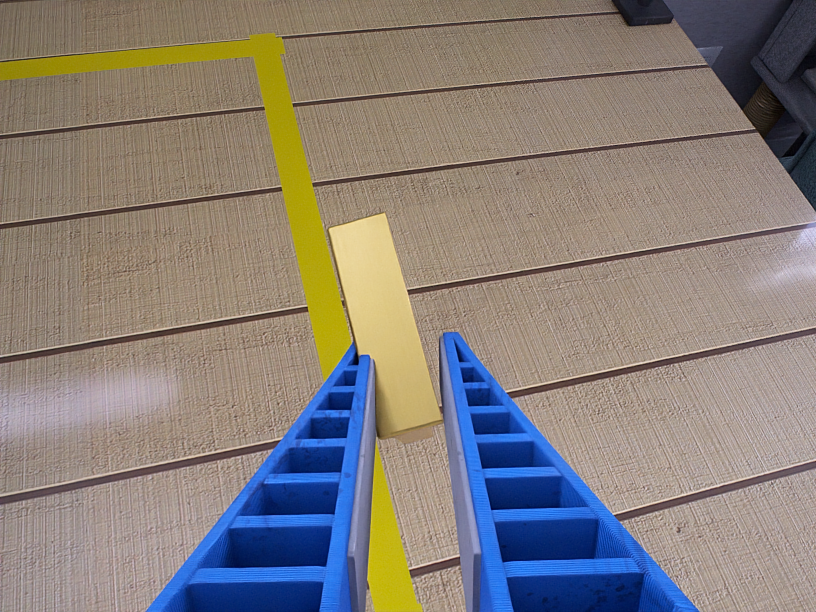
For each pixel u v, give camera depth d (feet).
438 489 1.486
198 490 1.433
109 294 1.668
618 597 0.260
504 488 0.326
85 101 2.018
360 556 0.304
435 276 1.795
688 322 1.796
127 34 2.201
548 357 1.695
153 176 1.885
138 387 1.544
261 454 1.489
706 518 1.509
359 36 2.310
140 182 1.869
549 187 2.012
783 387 1.716
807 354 1.779
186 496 1.424
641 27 2.508
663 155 2.139
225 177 1.909
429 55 2.291
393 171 1.984
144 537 1.371
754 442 1.623
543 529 0.292
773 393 1.703
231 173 1.919
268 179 1.920
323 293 1.730
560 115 2.192
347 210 1.887
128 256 1.734
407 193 1.943
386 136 2.060
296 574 0.261
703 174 2.111
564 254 1.879
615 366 1.700
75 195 1.823
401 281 0.498
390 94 2.164
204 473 1.454
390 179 1.966
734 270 1.911
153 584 1.325
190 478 1.445
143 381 1.553
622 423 1.617
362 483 0.331
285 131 2.028
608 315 1.783
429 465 1.514
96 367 1.560
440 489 1.486
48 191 1.821
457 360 0.469
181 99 2.061
